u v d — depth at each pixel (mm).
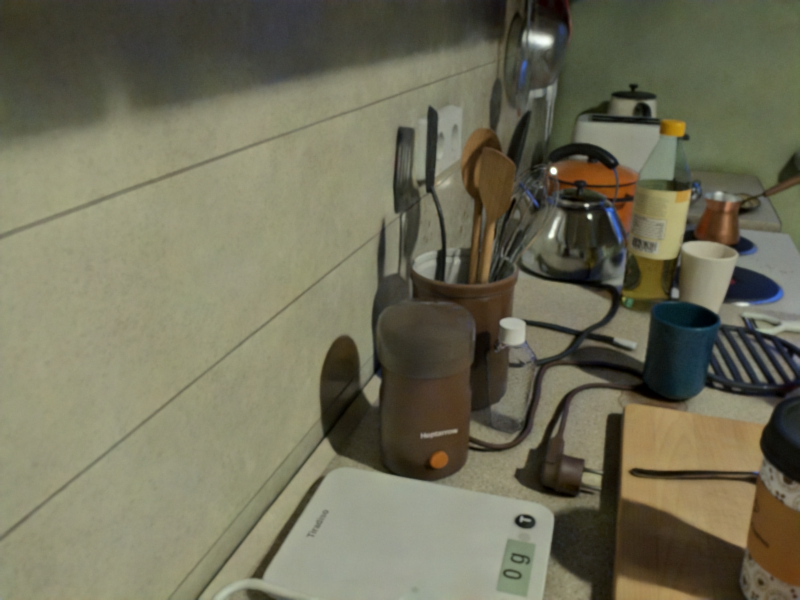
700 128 1919
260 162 536
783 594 487
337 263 705
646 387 852
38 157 336
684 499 626
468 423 687
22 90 321
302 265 630
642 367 898
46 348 358
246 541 590
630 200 1341
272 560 587
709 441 709
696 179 1732
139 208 412
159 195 428
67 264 364
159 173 425
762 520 486
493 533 593
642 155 1554
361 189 737
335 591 533
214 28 455
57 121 344
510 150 747
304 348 659
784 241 1430
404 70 810
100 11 360
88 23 353
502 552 572
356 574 550
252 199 532
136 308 422
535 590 534
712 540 577
